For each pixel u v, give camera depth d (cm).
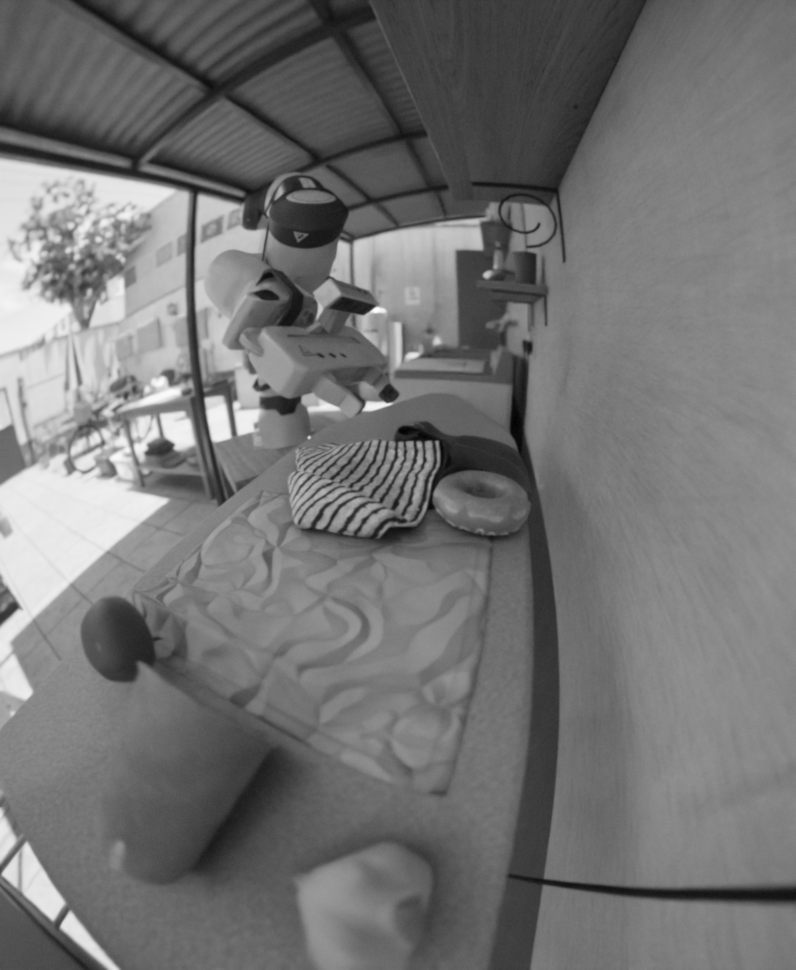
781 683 5.3
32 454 402.8
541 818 24.6
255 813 10.4
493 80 14.0
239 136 86.0
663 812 8.3
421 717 16.5
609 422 37.1
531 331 116.4
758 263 6.3
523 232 49.7
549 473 80.1
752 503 10.3
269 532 35.2
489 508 31.2
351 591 27.3
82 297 493.8
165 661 19.0
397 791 12.6
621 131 12.5
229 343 29.2
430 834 10.0
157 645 20.2
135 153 61.6
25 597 112.8
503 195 50.6
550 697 43.3
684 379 17.7
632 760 14.9
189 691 17.2
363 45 41.3
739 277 8.2
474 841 9.3
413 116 99.7
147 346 263.5
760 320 7.7
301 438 89.8
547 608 62.0
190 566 29.6
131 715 8.9
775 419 8.1
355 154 131.1
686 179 8.6
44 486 292.6
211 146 85.7
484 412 146.6
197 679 18.2
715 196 7.0
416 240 385.8
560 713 36.3
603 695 25.4
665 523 21.4
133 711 9.1
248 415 462.2
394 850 7.2
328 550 32.3
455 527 35.1
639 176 14.0
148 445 249.7
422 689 18.7
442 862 8.4
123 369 638.0
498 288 76.9
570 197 35.6
